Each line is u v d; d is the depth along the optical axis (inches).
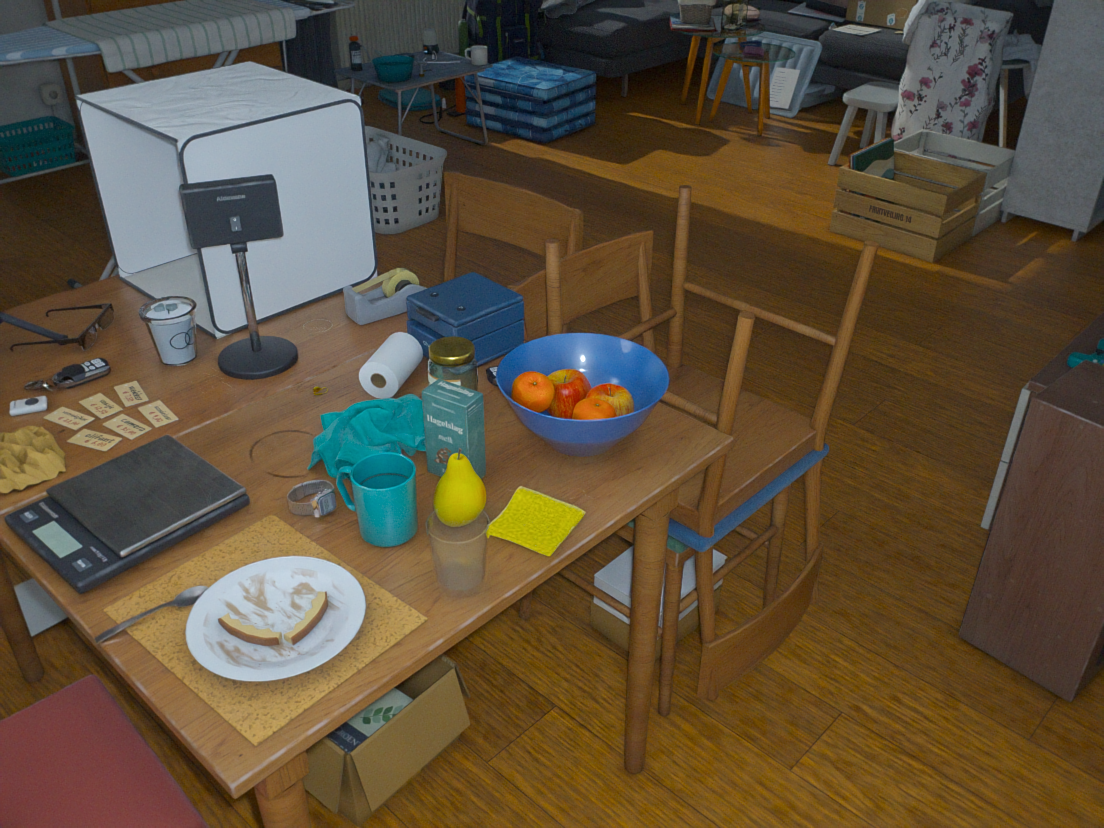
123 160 73.31
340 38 217.90
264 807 45.06
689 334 132.44
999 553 80.01
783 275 148.18
